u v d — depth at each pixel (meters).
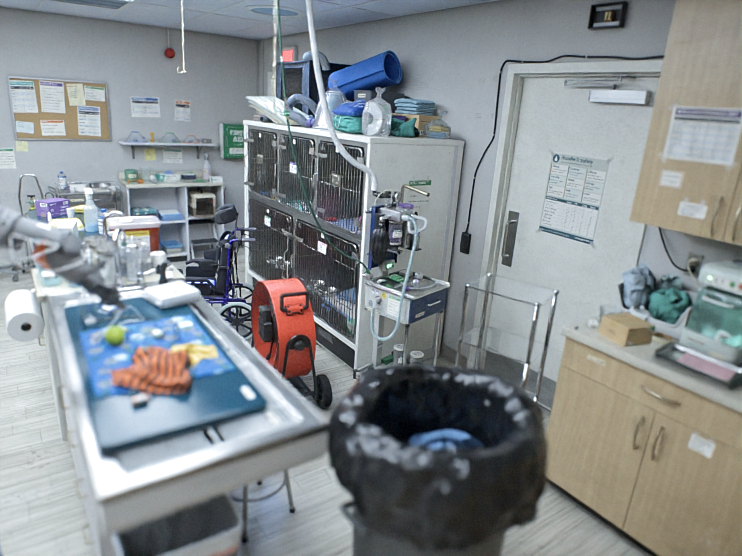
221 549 1.646
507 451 1.415
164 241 6.104
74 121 5.291
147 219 2.892
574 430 2.468
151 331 1.958
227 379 1.704
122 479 1.266
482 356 3.844
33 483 2.473
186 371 1.726
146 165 5.828
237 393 1.626
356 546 1.712
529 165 3.306
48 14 4.914
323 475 2.683
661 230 2.587
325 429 1.550
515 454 1.409
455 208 3.752
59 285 2.495
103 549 1.735
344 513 1.574
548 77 3.109
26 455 2.660
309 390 3.370
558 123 3.095
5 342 3.825
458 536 1.352
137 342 1.904
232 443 1.440
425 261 3.733
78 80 5.216
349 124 3.367
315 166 3.782
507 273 3.570
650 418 2.149
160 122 5.781
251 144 4.647
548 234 3.256
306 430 1.510
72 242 1.830
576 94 2.974
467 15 3.464
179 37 5.636
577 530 2.425
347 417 1.585
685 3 2.085
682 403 2.033
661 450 2.126
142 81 5.556
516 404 1.636
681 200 2.202
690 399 2.005
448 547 1.384
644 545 2.324
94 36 5.183
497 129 3.384
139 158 5.764
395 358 3.523
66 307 2.177
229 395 1.612
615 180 2.850
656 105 2.235
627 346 2.238
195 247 6.428
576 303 3.153
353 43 4.572
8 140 5.025
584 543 2.350
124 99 5.507
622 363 2.223
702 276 2.154
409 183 3.437
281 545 2.233
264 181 4.520
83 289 2.032
